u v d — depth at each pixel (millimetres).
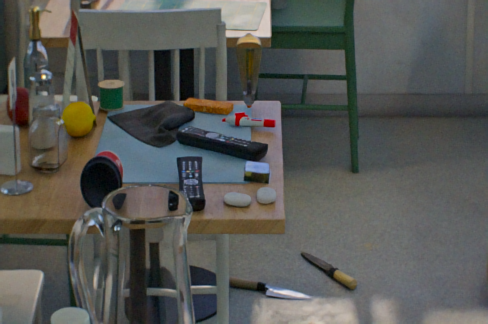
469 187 5336
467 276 4621
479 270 4663
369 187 5337
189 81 5602
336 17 5455
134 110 3339
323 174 5462
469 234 4933
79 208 2808
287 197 5248
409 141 5800
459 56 6035
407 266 4693
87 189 2769
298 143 5781
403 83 6063
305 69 6052
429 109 6084
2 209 2804
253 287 4524
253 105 3392
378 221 5040
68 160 3054
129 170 2988
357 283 4575
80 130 3167
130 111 3333
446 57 6036
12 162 2959
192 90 5621
